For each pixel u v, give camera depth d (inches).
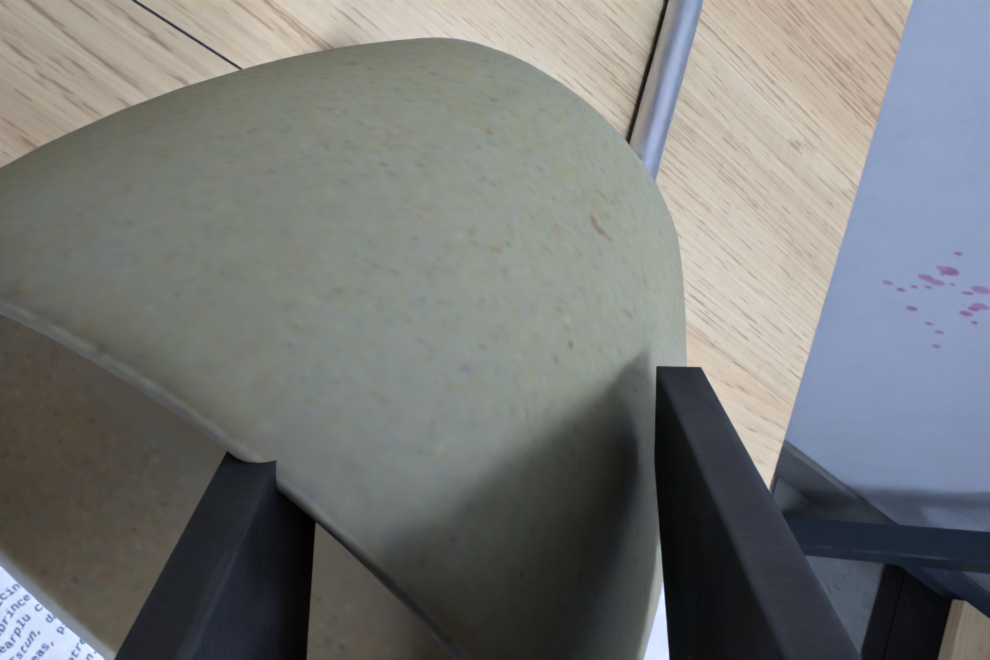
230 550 4.00
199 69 15.44
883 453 63.39
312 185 5.48
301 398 4.87
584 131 6.62
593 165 6.46
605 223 6.26
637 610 5.90
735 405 20.99
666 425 5.53
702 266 20.59
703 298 20.59
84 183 5.45
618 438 5.78
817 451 66.04
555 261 5.84
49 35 14.36
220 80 6.32
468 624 4.96
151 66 15.08
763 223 21.50
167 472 8.27
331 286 5.17
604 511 5.61
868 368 55.64
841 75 22.84
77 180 5.48
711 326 20.69
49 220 5.27
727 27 21.08
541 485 5.32
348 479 4.82
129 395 8.10
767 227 21.56
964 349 51.27
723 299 20.87
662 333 6.39
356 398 4.96
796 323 21.95
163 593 3.73
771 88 21.70
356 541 4.76
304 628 5.43
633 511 5.83
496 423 5.25
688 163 20.45
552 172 6.18
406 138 5.86
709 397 5.43
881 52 23.56
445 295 5.37
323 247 5.27
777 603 3.65
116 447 8.12
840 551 66.54
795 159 22.03
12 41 14.11
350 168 5.60
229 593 3.86
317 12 16.44
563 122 6.55
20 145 14.14
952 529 62.71
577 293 5.85
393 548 4.83
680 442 5.13
